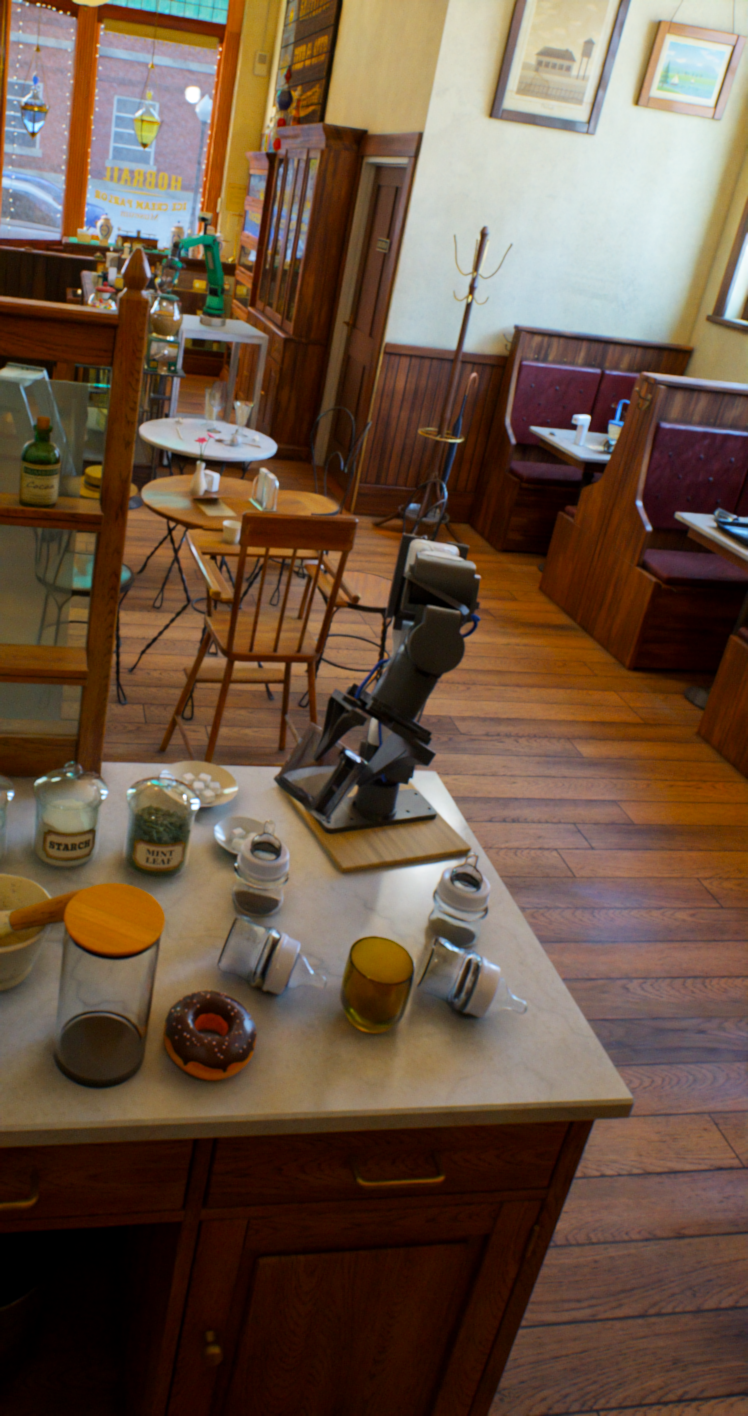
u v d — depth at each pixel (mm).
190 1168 1116
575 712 4066
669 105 5511
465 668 4313
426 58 5436
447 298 5749
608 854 3171
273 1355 1262
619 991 2605
